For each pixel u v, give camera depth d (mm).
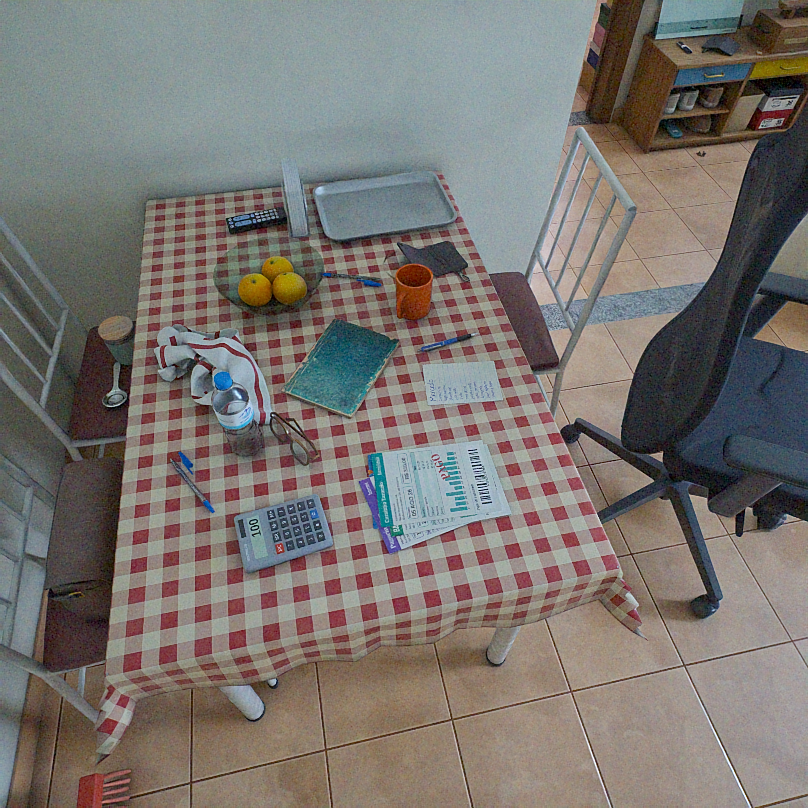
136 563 972
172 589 947
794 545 1836
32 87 1357
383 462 1091
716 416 1470
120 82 1385
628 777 1458
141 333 1288
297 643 924
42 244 1653
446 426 1148
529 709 1545
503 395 1196
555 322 2416
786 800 1436
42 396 1430
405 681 1582
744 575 1774
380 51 1448
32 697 1495
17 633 1489
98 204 1597
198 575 961
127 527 1011
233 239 1491
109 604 1128
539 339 1694
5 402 1602
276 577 960
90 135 1460
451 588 953
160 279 1396
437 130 1633
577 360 2291
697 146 3260
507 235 1965
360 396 1179
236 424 1004
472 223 1898
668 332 1650
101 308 1856
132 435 1126
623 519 1880
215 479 1070
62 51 1316
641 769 1469
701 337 1428
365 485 1063
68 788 1431
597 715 1540
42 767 1457
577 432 2021
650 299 2507
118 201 1602
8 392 1625
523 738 1505
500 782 1448
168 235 1497
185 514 1027
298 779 1446
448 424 1151
